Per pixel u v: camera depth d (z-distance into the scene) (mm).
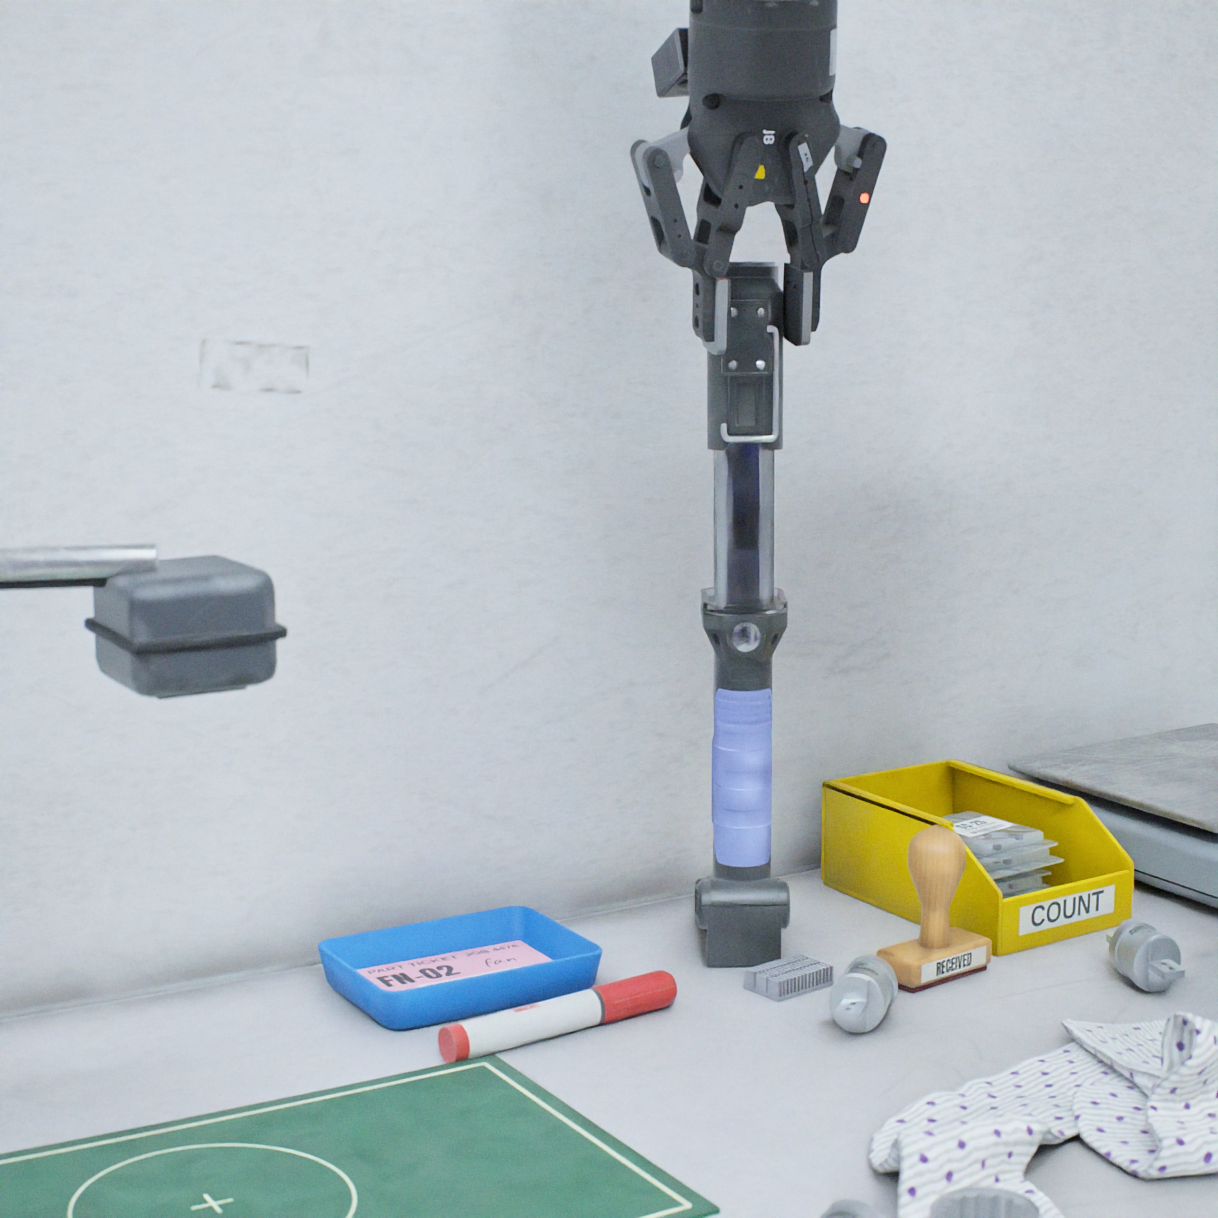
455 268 1152
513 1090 975
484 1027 1019
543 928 1161
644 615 1241
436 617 1171
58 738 1066
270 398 1105
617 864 1252
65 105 1028
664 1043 1039
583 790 1234
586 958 1100
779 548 1286
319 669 1138
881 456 1318
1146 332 1426
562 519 1205
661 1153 911
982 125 1330
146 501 1076
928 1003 1089
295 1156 901
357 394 1130
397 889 1178
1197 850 1218
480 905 1207
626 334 1212
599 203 1193
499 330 1170
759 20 1012
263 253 1093
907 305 1315
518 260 1171
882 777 1307
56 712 1064
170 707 1096
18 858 1062
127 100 1045
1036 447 1385
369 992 1061
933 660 1360
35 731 1059
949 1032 1048
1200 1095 905
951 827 1185
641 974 1083
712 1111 956
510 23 1150
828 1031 1052
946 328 1334
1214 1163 863
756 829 1147
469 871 1201
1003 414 1367
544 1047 1035
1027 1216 732
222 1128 929
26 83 1016
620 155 1196
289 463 1115
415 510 1157
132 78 1044
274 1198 860
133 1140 914
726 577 1126
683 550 1250
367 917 1170
